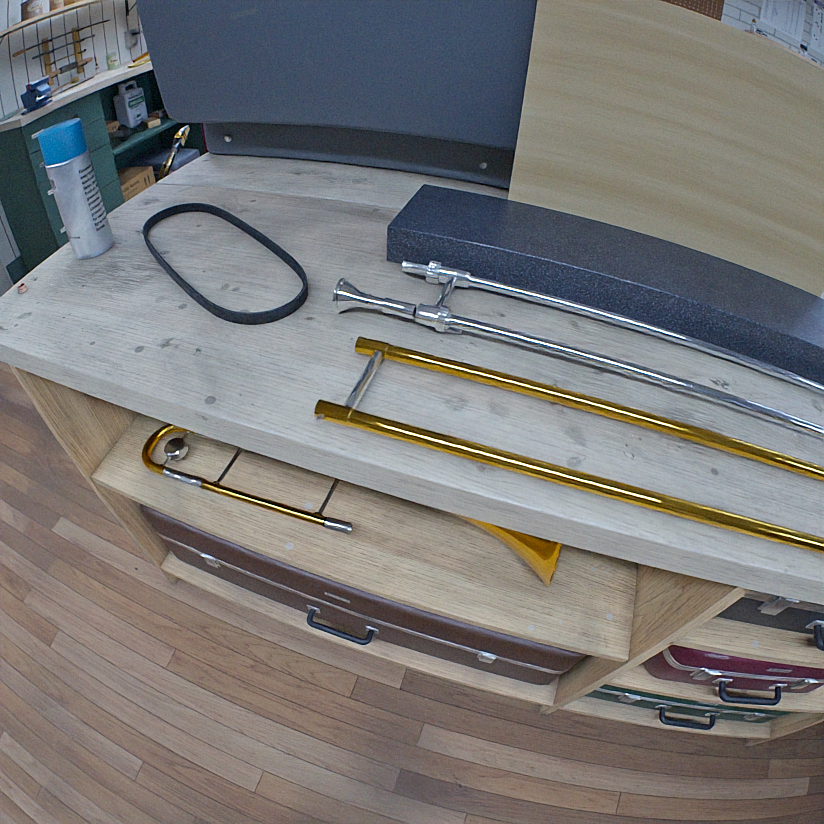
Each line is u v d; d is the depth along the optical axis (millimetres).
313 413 426
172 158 1058
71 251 621
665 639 544
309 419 421
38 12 1259
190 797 823
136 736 896
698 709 834
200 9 543
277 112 690
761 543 352
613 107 501
